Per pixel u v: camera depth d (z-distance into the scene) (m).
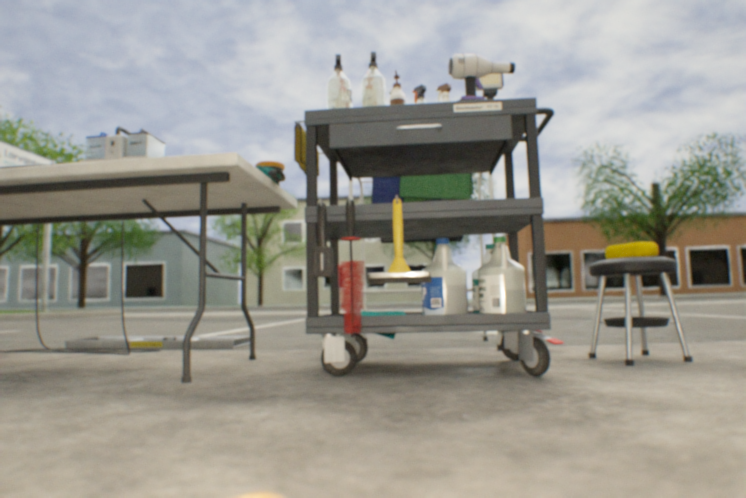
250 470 0.715
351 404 1.173
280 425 0.981
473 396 1.233
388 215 1.601
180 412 1.106
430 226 1.770
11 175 1.603
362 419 1.021
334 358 1.607
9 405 1.171
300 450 0.812
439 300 1.603
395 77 1.887
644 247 1.753
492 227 1.827
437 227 1.798
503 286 1.584
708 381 1.304
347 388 1.392
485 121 1.597
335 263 2.040
